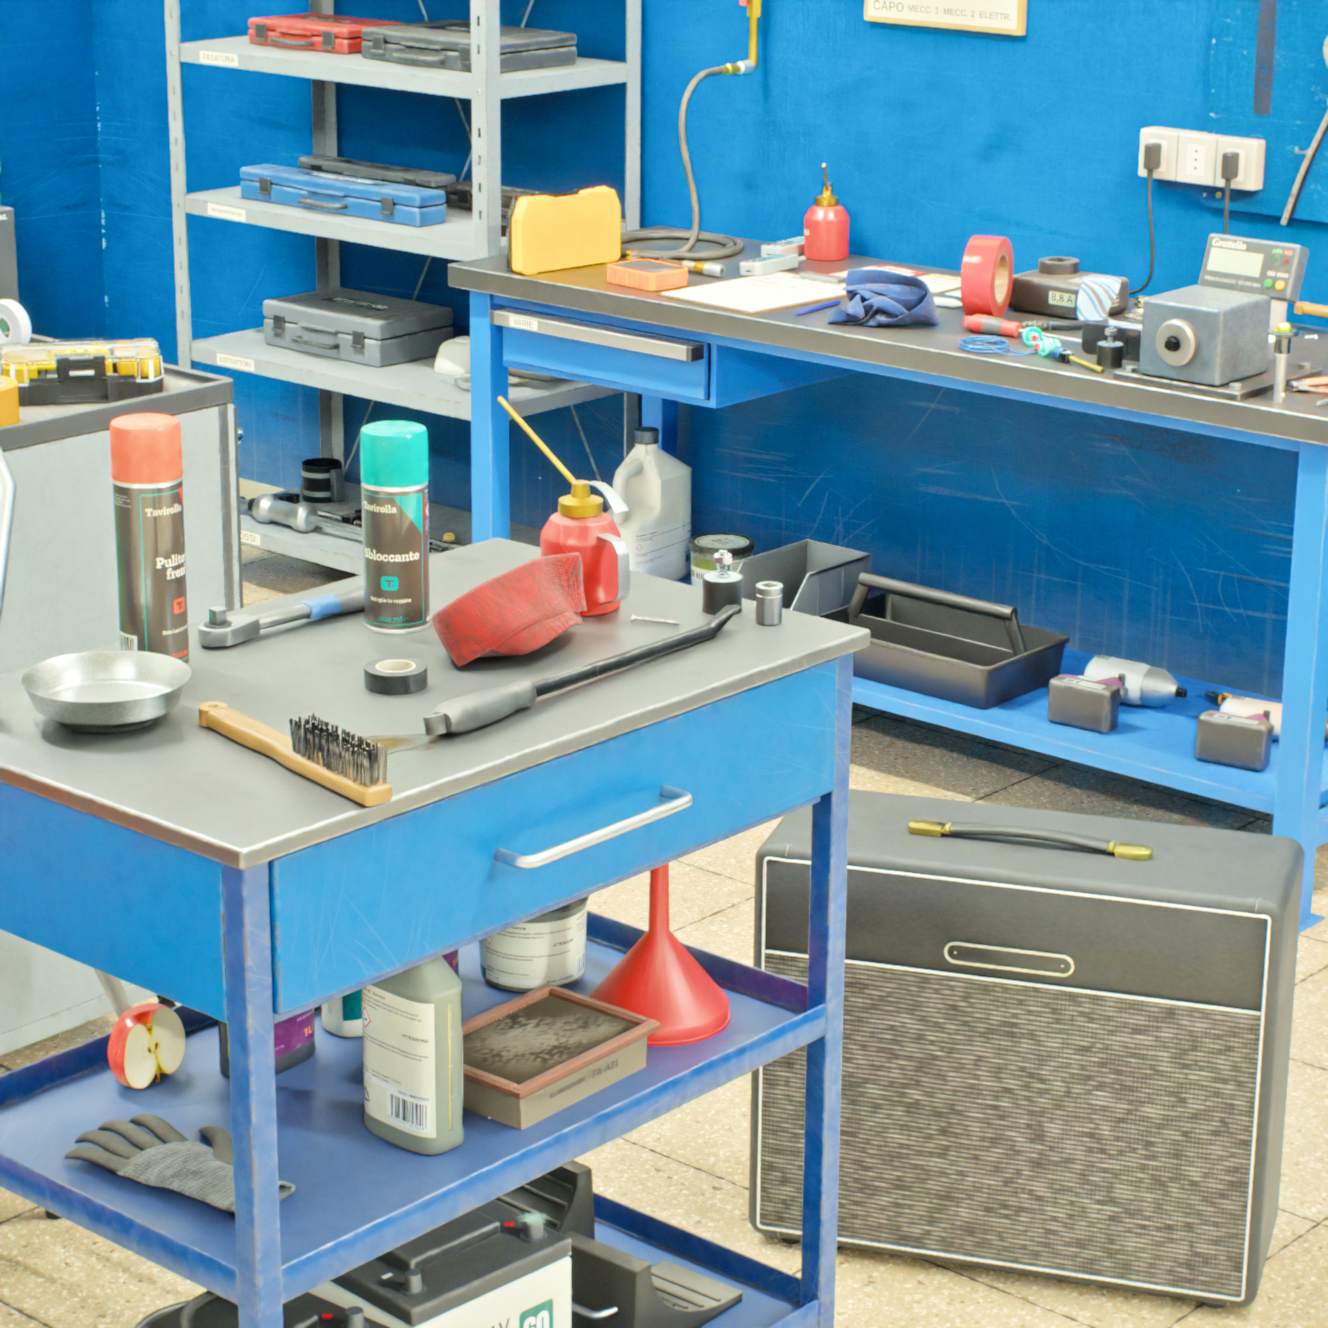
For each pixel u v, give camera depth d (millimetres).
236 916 2536
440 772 2675
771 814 3034
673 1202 3905
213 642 3000
